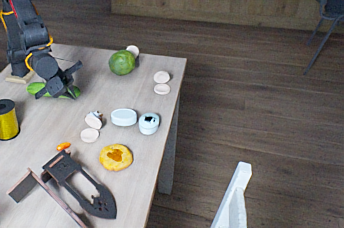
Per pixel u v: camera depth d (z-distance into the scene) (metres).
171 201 1.791
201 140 2.154
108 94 1.296
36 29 0.981
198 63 2.895
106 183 0.954
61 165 0.925
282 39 3.169
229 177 1.900
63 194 0.930
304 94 2.480
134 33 3.410
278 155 2.017
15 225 0.859
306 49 3.000
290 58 2.891
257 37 3.223
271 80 2.642
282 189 1.820
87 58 1.525
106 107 1.232
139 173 0.977
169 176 1.748
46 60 0.955
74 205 0.900
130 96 1.279
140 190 0.929
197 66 2.855
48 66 0.963
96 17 3.775
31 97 1.303
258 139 2.130
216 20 3.510
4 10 1.208
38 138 1.115
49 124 1.170
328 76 2.651
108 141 1.089
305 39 3.149
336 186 1.820
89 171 0.992
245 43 3.139
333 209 1.709
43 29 0.987
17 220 0.871
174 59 1.483
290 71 2.731
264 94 2.502
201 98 2.497
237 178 0.787
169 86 1.320
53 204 0.905
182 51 3.073
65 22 3.706
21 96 1.311
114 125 1.150
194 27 3.460
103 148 1.037
